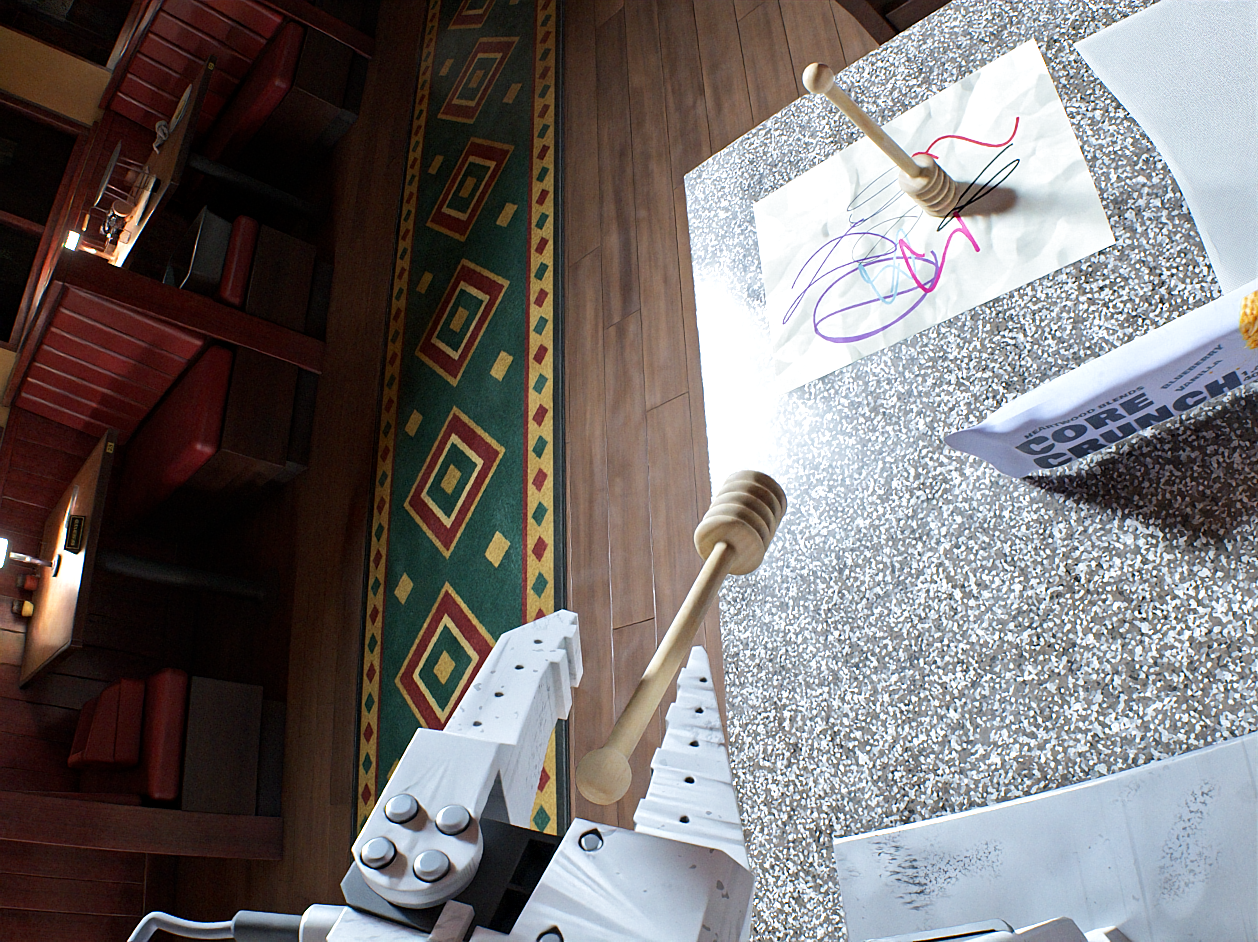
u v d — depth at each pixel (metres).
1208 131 0.313
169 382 3.329
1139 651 0.295
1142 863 0.266
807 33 1.852
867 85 0.459
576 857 0.146
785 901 0.375
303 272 3.474
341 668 2.684
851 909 0.341
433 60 3.440
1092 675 0.306
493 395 2.401
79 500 2.887
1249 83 0.302
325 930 0.148
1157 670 0.289
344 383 3.207
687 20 2.201
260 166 4.162
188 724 2.641
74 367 3.232
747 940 0.155
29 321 3.657
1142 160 0.334
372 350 3.093
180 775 2.600
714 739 0.178
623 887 0.141
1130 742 0.289
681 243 1.988
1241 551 0.276
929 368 0.392
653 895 0.139
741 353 0.481
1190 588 0.287
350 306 3.362
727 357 0.488
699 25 2.156
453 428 2.516
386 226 3.309
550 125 2.565
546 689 0.200
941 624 0.357
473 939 0.133
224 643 3.520
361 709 2.521
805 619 0.408
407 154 3.344
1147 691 0.289
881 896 0.333
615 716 1.770
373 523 2.740
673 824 0.159
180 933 0.151
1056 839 0.290
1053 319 0.352
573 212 2.353
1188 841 0.256
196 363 3.346
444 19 3.494
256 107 3.783
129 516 3.533
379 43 4.081
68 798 2.303
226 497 3.412
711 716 0.184
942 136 0.415
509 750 0.171
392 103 3.667
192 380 3.173
